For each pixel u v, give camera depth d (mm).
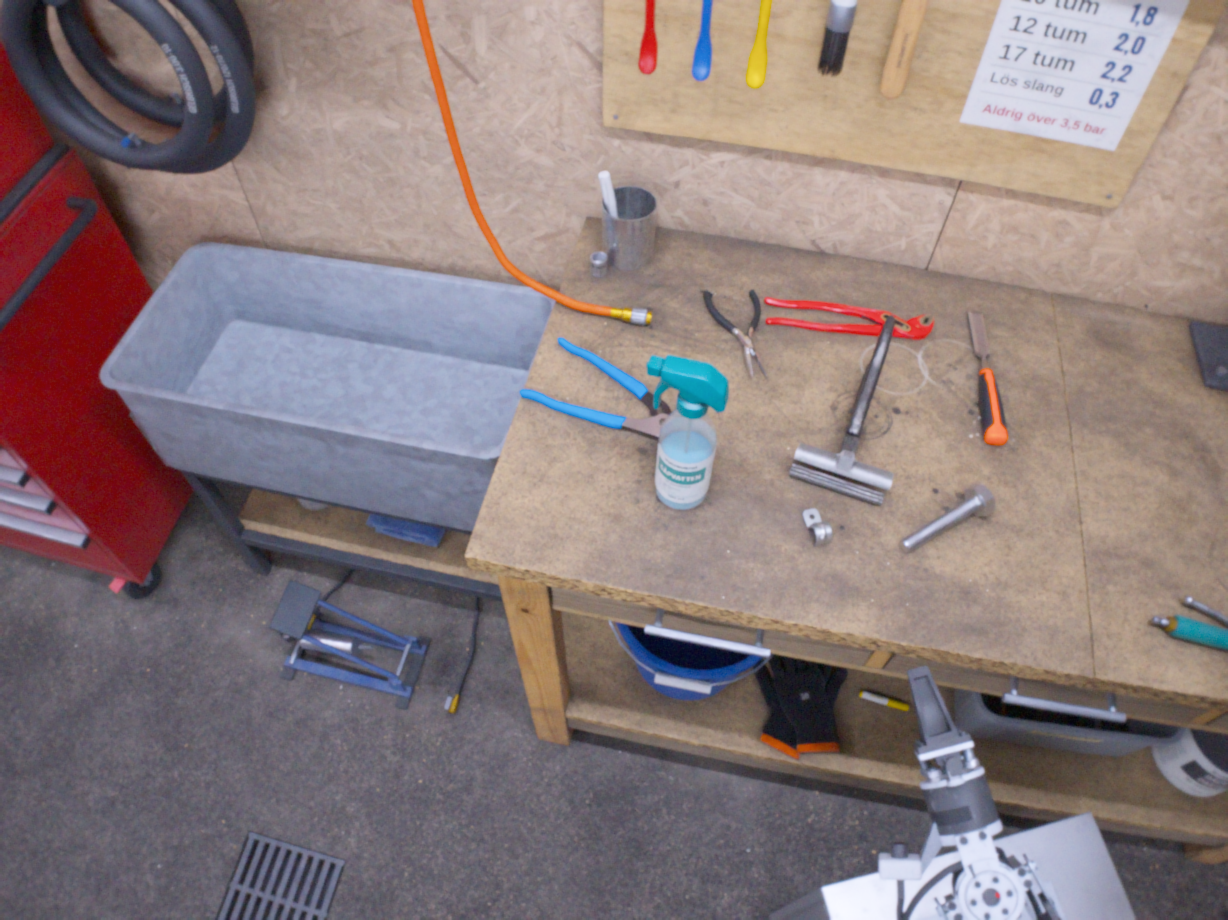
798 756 1491
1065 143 1047
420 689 1798
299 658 1828
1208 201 1071
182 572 1954
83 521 1569
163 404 1363
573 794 1674
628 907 1550
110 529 1655
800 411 1126
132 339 1400
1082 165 1066
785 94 1090
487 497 1048
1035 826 1624
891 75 983
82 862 1567
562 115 1212
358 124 1301
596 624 1652
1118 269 1201
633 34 1067
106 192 1549
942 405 1133
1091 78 967
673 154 1227
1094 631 941
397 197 1413
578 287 1259
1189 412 1128
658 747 1729
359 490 1452
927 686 725
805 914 1260
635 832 1631
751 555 1002
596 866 1594
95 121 1248
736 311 1231
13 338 1315
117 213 1593
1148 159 1048
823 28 1004
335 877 1574
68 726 1730
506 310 1494
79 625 1869
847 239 1281
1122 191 1080
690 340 1198
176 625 1875
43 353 1391
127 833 1605
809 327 1204
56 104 1156
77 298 1449
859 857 1599
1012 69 985
